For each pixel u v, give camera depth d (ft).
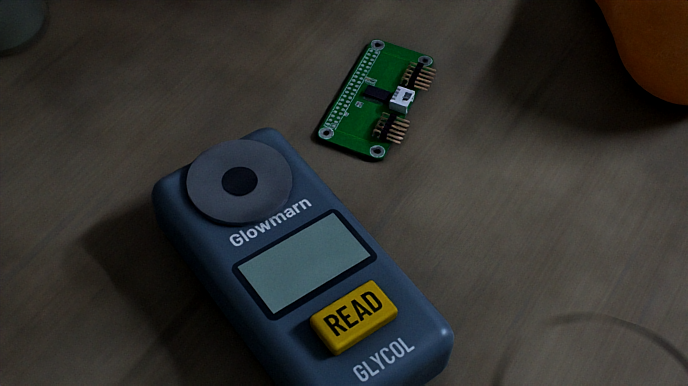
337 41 1.373
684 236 1.191
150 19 1.381
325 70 1.336
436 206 1.200
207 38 1.363
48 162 1.210
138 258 1.129
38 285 1.099
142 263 1.125
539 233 1.182
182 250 1.086
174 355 1.054
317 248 1.039
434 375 1.025
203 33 1.369
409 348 0.972
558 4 1.448
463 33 1.398
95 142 1.235
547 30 1.411
